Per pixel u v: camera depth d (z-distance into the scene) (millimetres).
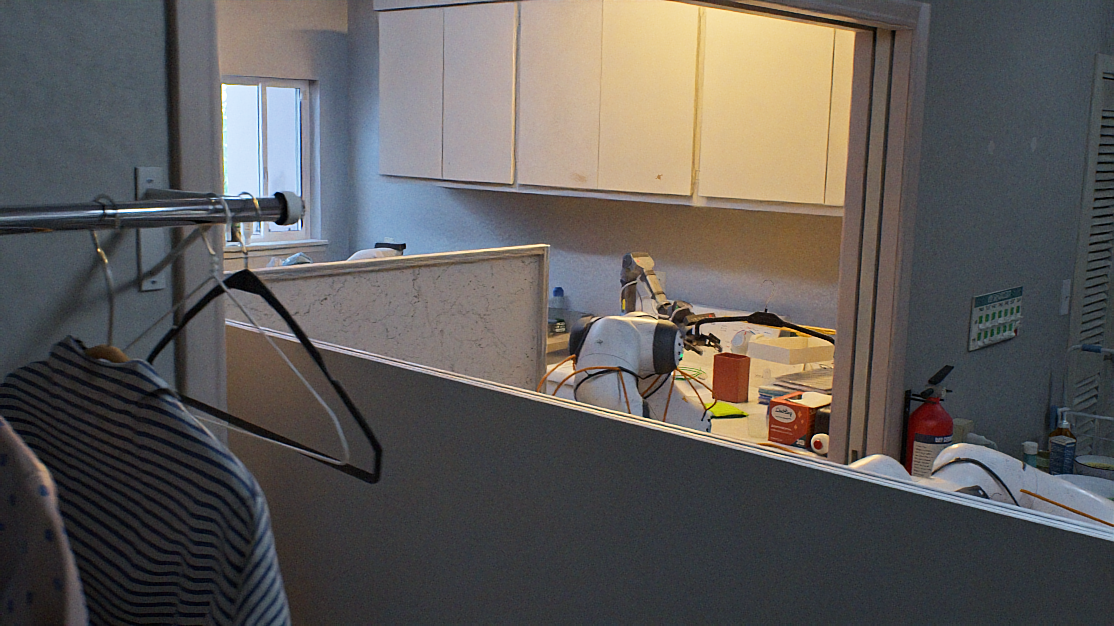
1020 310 3371
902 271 2739
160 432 916
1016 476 1711
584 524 1149
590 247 4961
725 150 4057
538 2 4583
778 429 3272
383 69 5267
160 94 1277
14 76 1157
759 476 999
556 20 4528
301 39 5729
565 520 1167
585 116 4478
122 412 951
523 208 5209
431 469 1304
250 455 1566
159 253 1294
